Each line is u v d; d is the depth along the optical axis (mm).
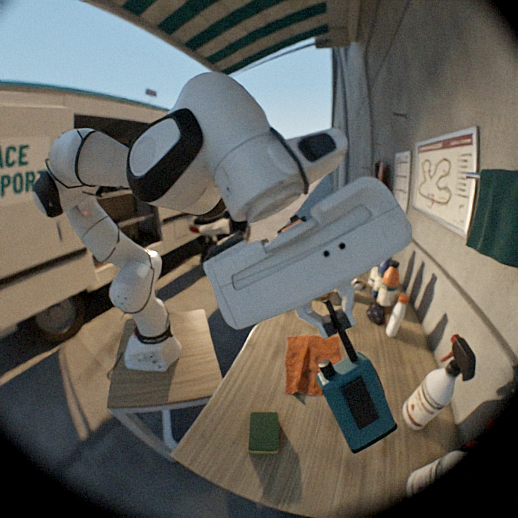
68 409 604
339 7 1184
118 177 304
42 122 959
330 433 247
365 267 139
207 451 230
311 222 153
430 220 554
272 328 629
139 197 190
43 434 350
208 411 332
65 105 1136
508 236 139
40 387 649
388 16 584
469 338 228
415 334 453
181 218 2759
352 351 147
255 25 1362
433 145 503
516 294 129
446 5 189
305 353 494
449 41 255
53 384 729
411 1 338
